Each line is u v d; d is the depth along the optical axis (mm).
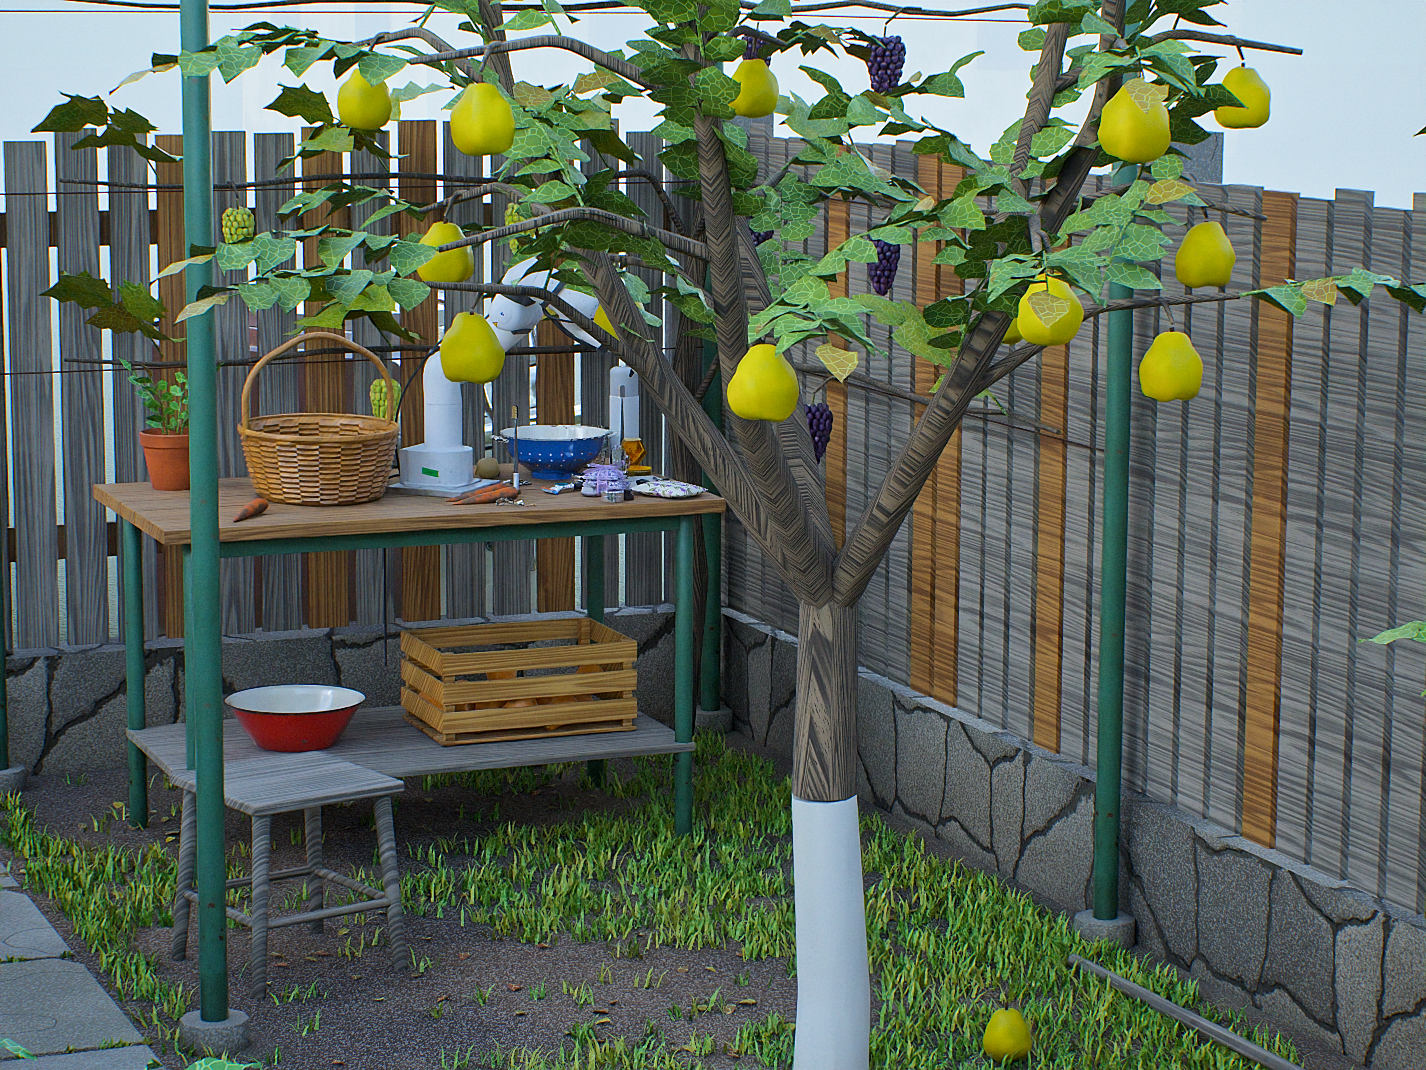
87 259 7646
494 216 8000
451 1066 5714
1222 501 6074
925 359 7175
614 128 8081
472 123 4295
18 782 7609
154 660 7848
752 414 4392
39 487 7685
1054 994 6109
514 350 7917
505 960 6332
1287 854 5939
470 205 7973
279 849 7131
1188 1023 5868
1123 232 4758
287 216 5492
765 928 6553
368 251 4481
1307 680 5845
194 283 5579
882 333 7367
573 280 4819
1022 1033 5721
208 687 5691
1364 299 5627
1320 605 5793
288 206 5396
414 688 7348
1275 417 5892
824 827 5005
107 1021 5944
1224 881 6141
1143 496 6340
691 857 6997
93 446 7718
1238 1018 5985
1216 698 6134
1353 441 5669
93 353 7685
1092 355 6495
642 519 7056
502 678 7302
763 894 6784
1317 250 5738
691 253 4561
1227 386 6036
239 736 7205
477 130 4295
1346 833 5778
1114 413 6285
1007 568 6890
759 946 6383
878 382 7200
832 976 5052
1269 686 5962
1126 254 4726
